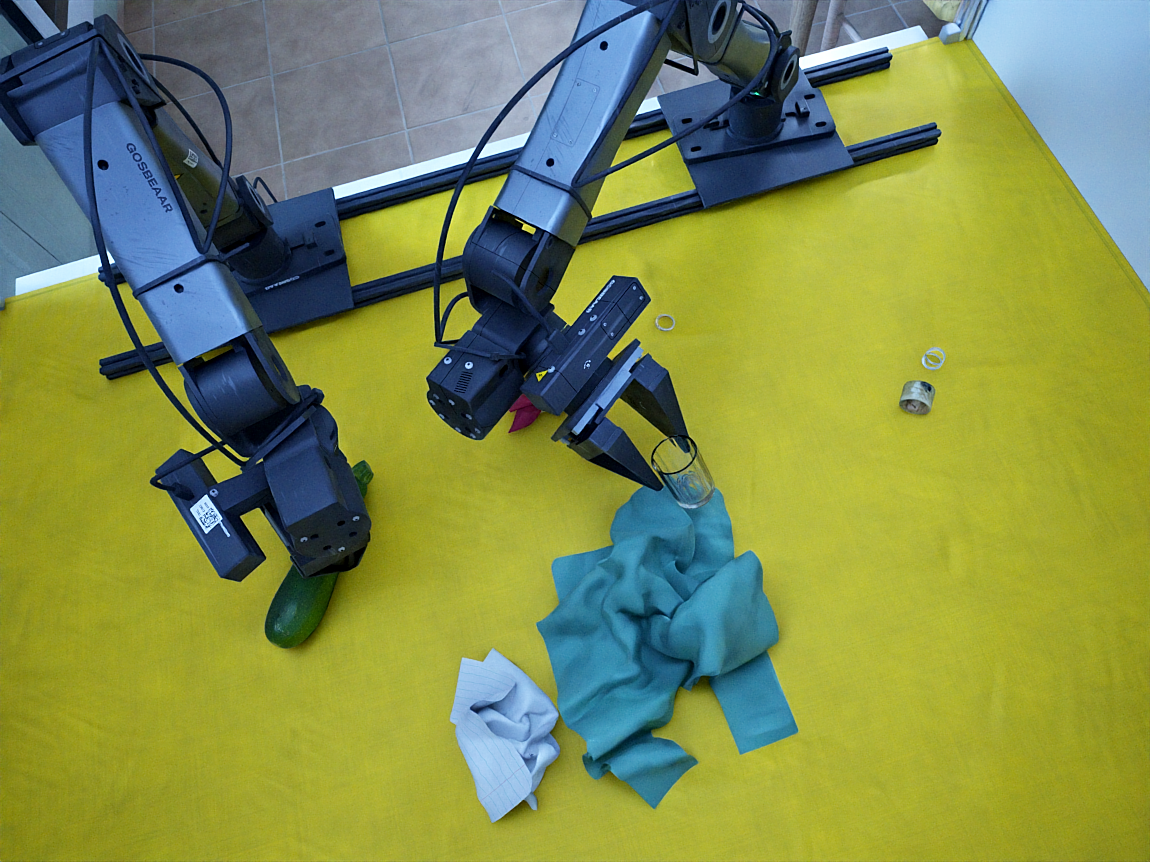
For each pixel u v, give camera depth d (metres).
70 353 0.940
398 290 0.926
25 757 0.754
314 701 0.753
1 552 0.843
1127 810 0.660
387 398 0.879
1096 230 0.891
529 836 0.691
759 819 0.682
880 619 0.740
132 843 0.715
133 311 0.957
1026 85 0.948
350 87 2.076
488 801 0.679
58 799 0.736
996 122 0.964
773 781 0.693
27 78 0.526
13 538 0.849
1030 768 0.680
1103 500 0.767
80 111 0.507
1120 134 0.829
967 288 0.874
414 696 0.748
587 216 0.599
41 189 1.535
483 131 1.974
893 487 0.790
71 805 0.733
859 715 0.709
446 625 0.772
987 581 0.746
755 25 0.827
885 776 0.687
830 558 0.767
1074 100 0.879
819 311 0.878
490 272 0.582
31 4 1.595
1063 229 0.895
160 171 0.522
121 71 0.487
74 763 0.748
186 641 0.787
